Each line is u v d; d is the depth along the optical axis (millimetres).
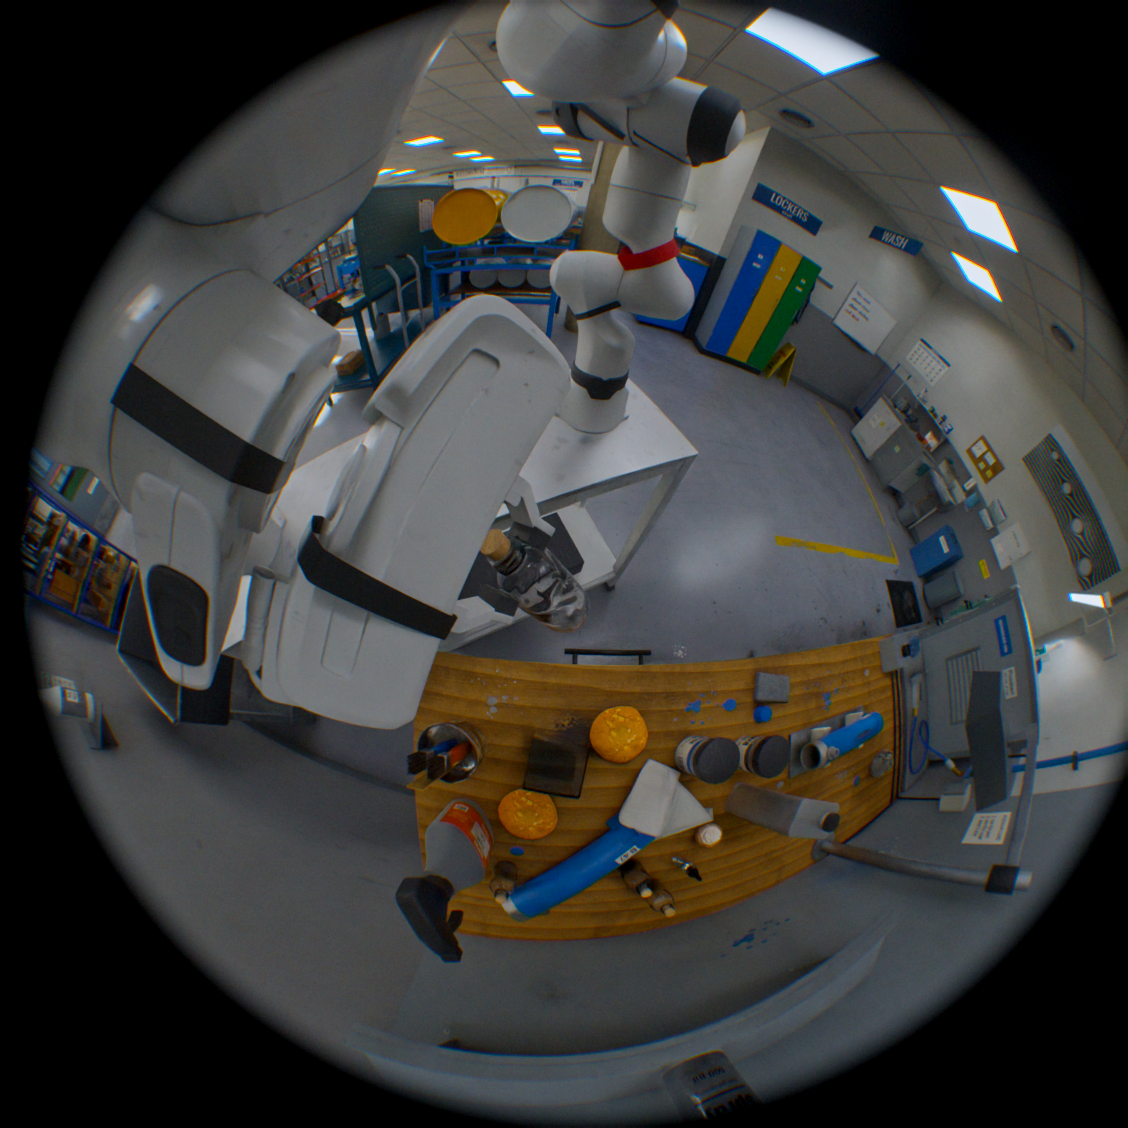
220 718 324
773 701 483
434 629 117
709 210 1867
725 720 463
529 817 329
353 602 81
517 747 395
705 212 1967
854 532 2166
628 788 391
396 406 79
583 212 4856
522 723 414
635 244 276
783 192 1020
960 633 470
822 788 406
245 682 678
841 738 389
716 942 176
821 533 2025
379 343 1947
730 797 391
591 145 1916
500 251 1661
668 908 221
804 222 1260
